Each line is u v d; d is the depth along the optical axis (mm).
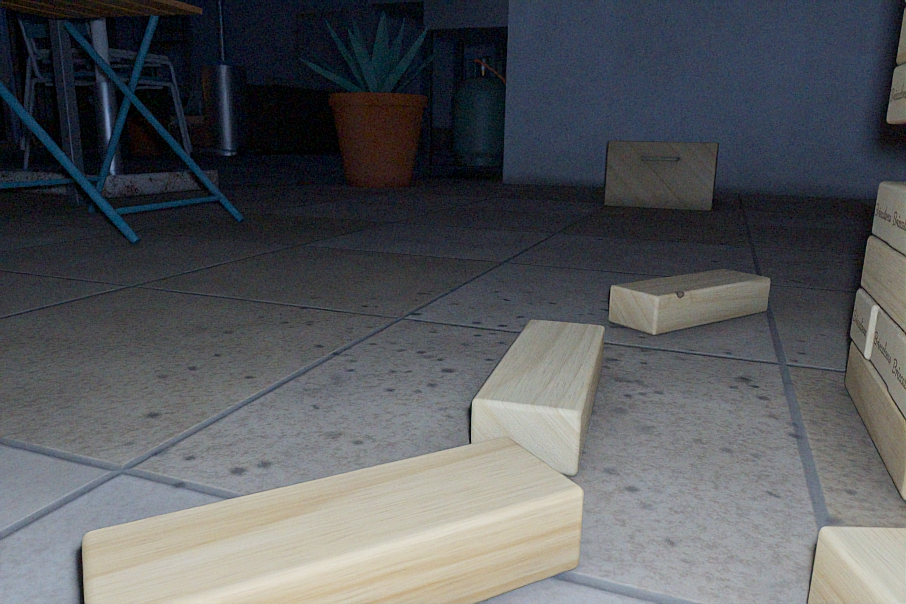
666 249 1322
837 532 291
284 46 11007
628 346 697
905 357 420
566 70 2930
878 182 2608
